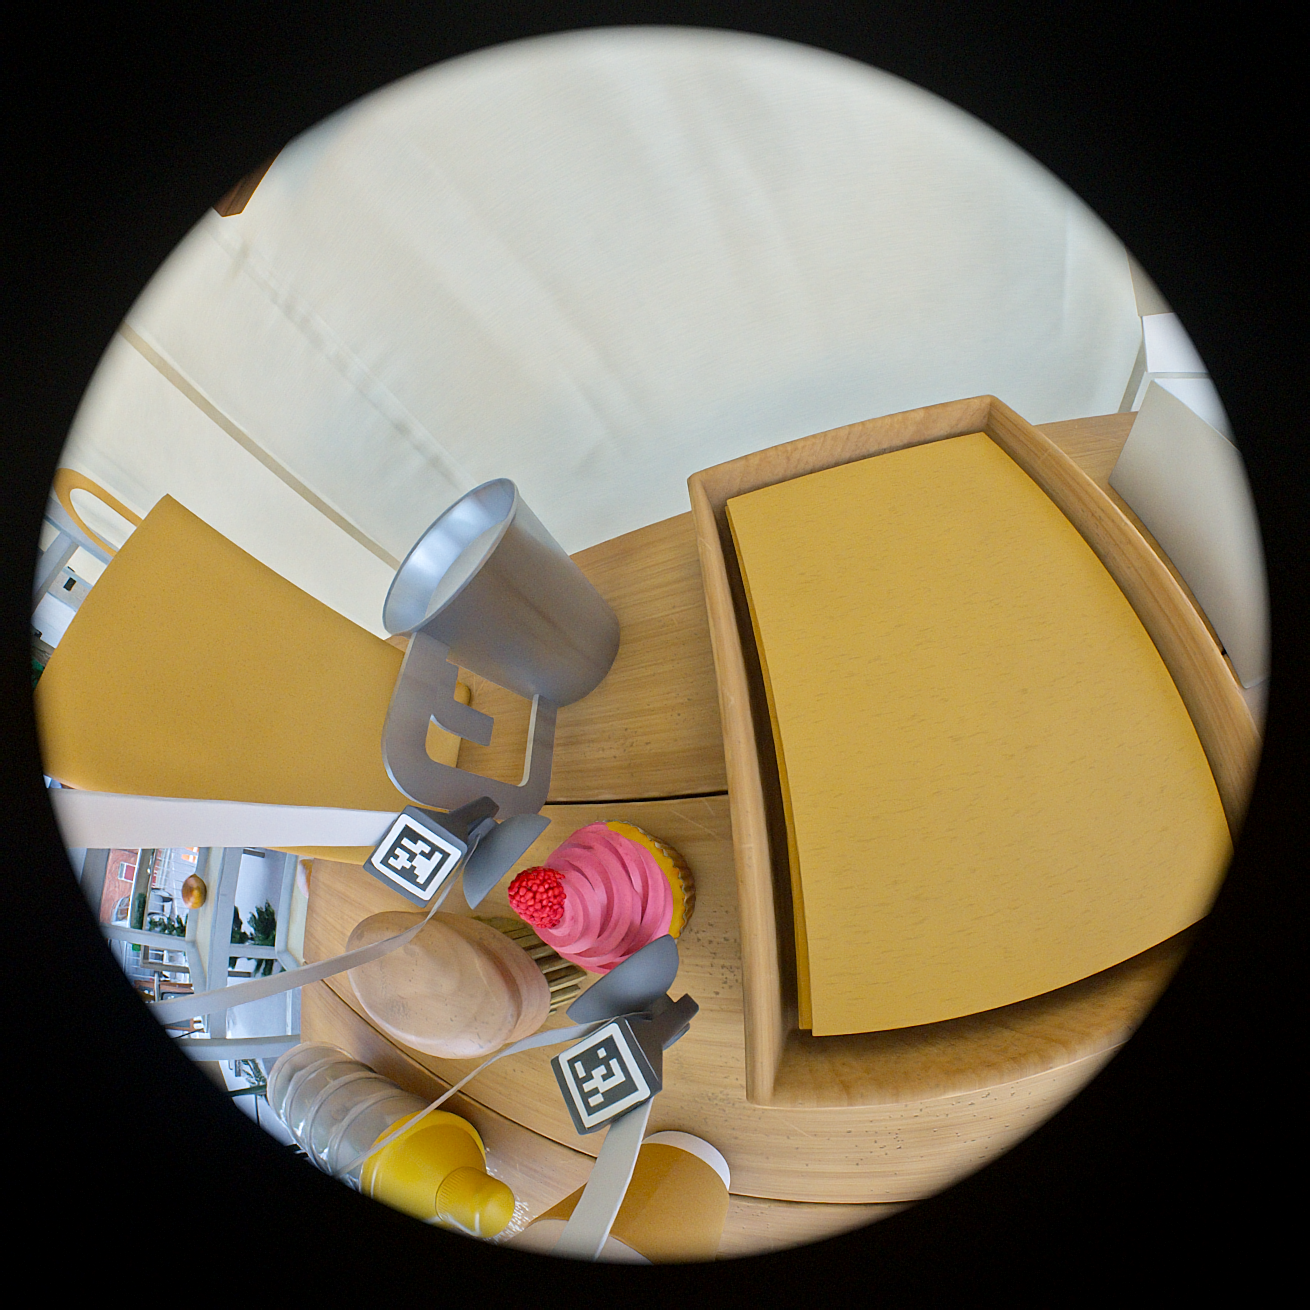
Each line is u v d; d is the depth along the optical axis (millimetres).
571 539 430
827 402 271
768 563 168
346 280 156
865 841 99
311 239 118
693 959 126
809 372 249
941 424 154
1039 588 103
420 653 137
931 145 80
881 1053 63
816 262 173
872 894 89
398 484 340
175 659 91
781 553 167
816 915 94
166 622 88
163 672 85
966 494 136
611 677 219
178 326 117
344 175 87
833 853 101
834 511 165
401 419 276
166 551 89
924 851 88
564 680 200
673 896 119
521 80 65
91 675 53
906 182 109
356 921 211
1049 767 78
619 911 102
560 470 339
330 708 166
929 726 105
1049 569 103
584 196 135
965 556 124
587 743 204
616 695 211
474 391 262
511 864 89
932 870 84
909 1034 68
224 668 114
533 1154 86
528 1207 64
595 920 98
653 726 191
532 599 160
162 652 86
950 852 84
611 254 170
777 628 150
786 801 120
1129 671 72
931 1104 55
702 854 149
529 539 155
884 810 100
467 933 124
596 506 379
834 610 142
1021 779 82
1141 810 54
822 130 92
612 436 299
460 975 99
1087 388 187
